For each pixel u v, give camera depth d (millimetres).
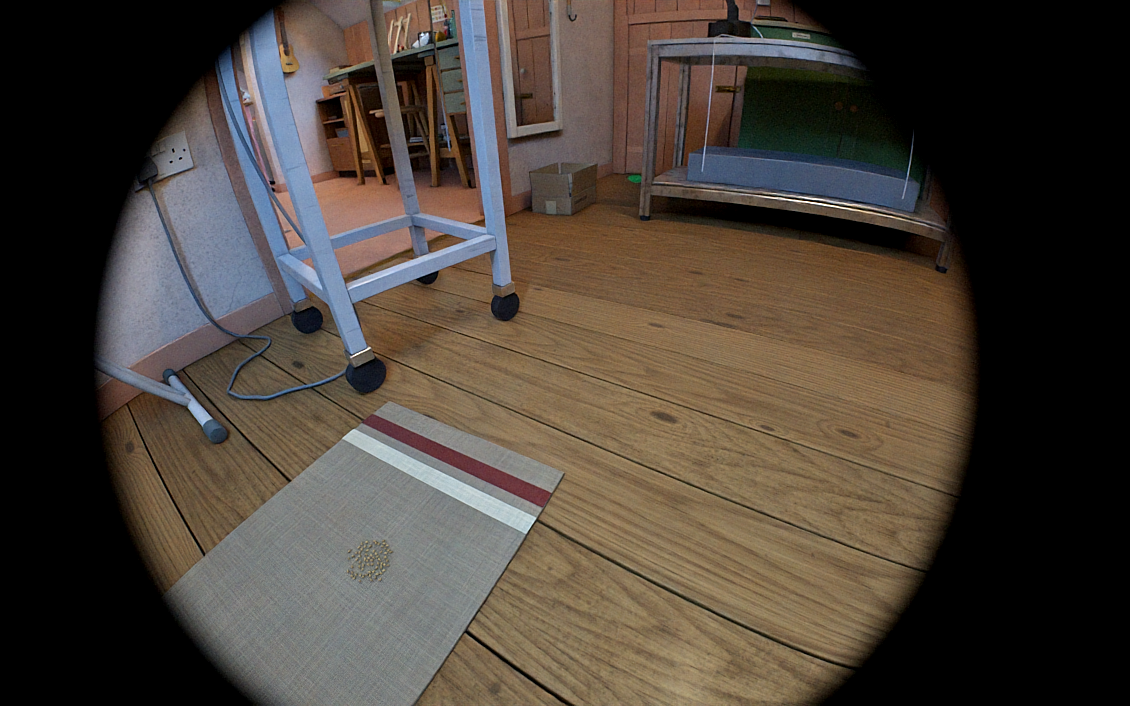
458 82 1938
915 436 532
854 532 424
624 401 654
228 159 789
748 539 437
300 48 2758
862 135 1328
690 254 1194
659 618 376
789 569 401
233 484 548
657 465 540
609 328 854
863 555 399
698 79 1900
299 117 2981
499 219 779
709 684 320
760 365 710
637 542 448
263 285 963
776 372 690
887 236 1307
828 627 342
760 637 348
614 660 348
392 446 593
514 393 690
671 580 408
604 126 2218
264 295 972
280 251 805
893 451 515
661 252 1221
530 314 936
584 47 1822
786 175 1236
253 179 713
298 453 599
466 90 1440
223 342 905
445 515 488
